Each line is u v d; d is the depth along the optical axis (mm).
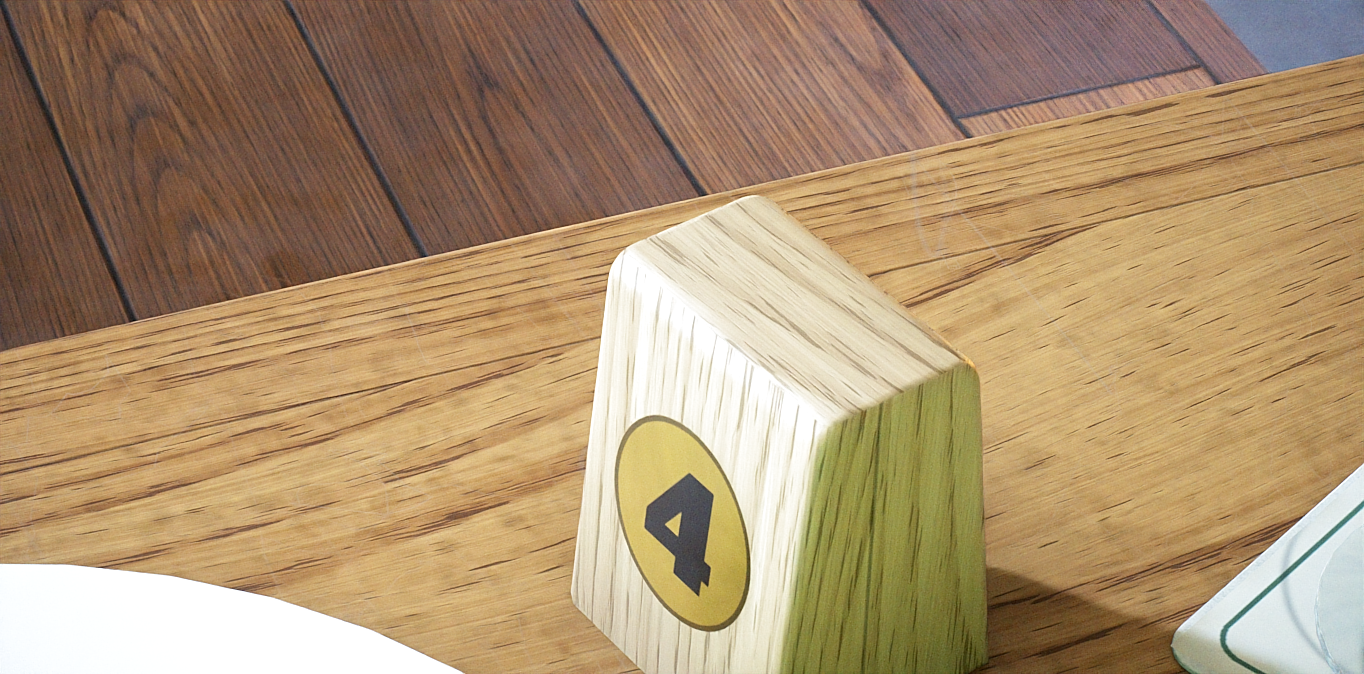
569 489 663
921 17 2132
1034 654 628
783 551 577
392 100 2056
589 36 2111
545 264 717
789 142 2027
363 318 702
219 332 698
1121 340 700
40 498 658
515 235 1954
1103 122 759
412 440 673
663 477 600
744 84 2073
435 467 667
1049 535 654
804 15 2132
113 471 665
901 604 597
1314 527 653
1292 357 696
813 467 565
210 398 682
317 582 641
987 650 623
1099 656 628
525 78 2075
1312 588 640
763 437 573
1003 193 738
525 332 699
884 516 581
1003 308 707
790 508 572
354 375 688
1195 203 736
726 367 577
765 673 591
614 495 616
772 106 2055
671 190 1989
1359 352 697
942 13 2135
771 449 572
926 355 575
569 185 1992
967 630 614
